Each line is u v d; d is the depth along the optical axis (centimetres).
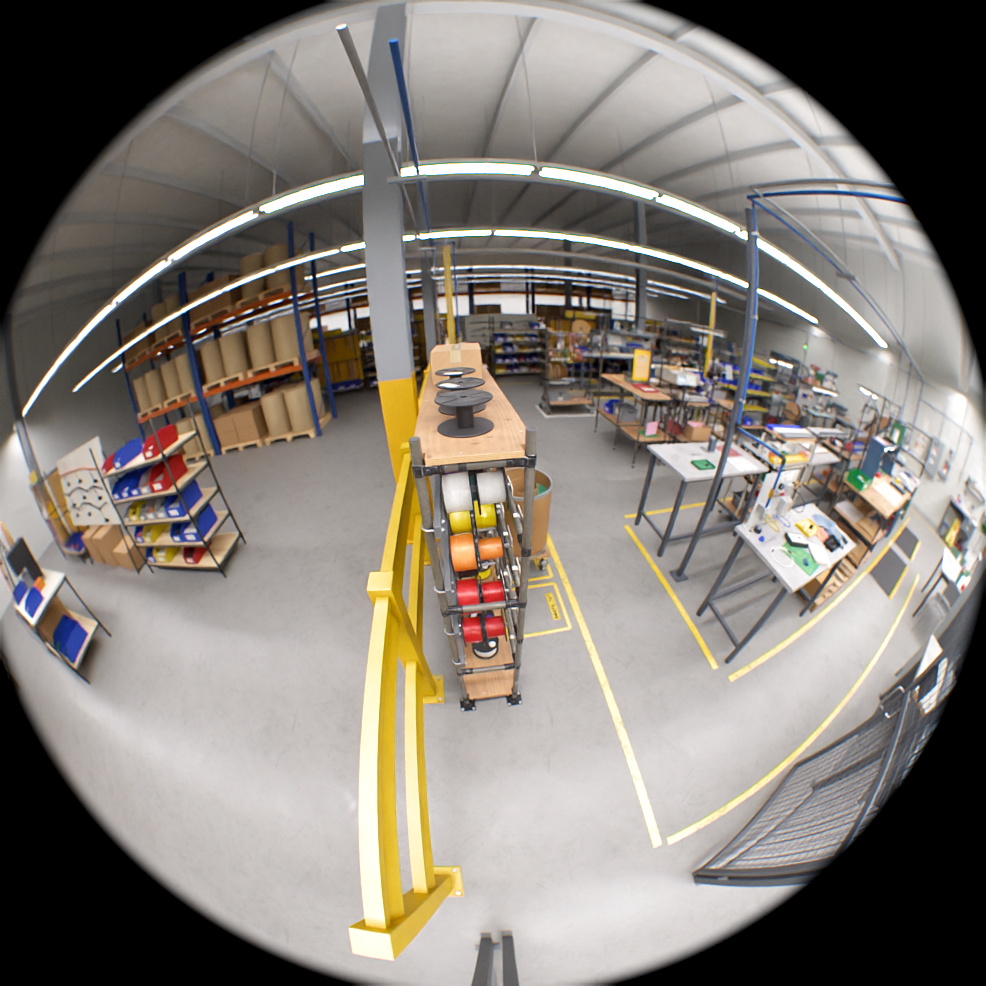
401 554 149.6
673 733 125.7
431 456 76.4
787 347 622.5
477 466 78.3
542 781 116.6
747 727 110.1
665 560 252.1
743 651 158.9
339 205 608.4
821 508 281.5
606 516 313.2
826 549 122.5
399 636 126.4
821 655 125.3
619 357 695.1
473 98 218.6
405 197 150.7
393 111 99.3
